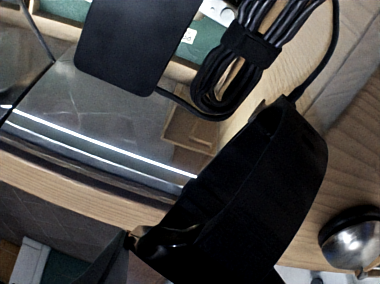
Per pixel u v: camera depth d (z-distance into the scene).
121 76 0.131
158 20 0.111
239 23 0.130
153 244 0.066
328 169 0.206
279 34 0.131
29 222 2.320
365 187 0.219
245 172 0.120
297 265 0.335
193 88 0.162
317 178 0.071
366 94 0.156
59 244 2.565
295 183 0.067
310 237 0.281
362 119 0.170
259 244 0.062
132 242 0.076
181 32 0.114
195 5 0.105
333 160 0.199
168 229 0.067
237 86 0.156
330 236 0.252
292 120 0.075
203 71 0.154
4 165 0.236
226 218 0.061
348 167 0.203
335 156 0.196
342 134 0.181
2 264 2.596
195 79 0.158
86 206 0.267
